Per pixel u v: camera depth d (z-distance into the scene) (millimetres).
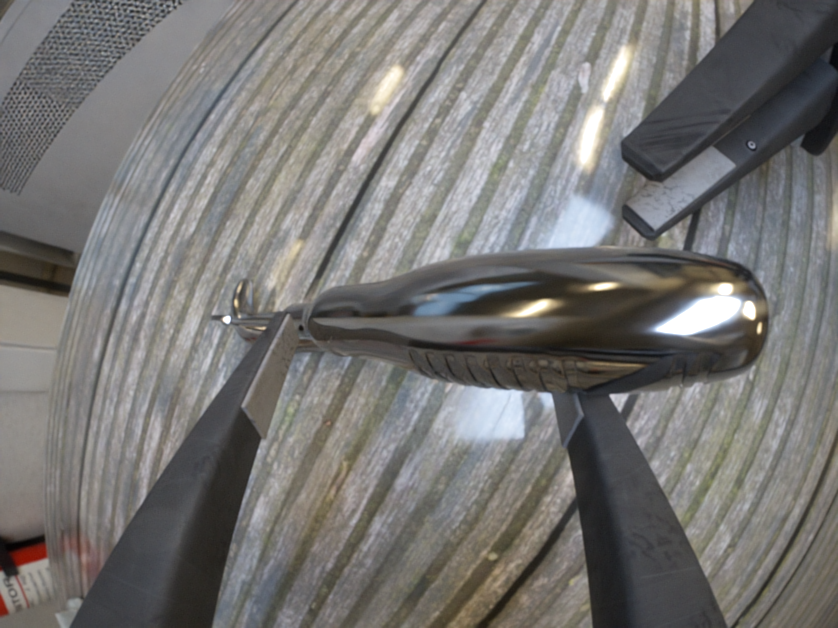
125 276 229
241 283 177
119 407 216
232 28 248
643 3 166
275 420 184
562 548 145
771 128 62
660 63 160
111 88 416
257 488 182
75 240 667
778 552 109
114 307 229
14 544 270
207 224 212
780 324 131
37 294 429
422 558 158
